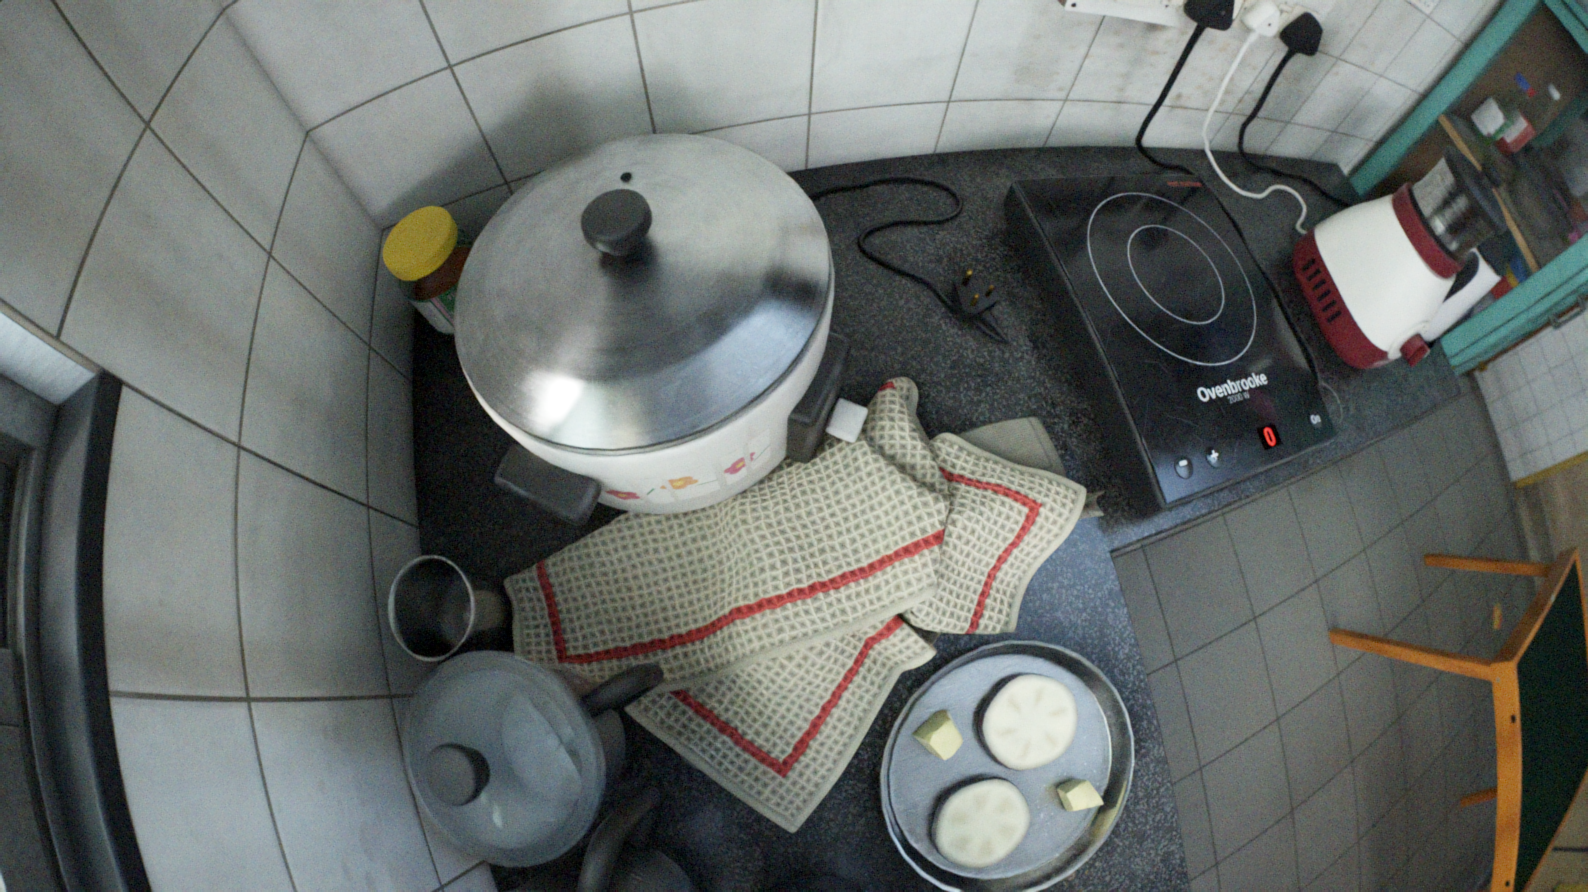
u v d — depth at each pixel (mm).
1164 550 1347
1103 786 436
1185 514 511
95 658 116
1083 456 522
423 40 314
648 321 323
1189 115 600
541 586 459
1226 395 481
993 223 594
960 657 442
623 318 323
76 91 85
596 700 330
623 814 293
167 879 109
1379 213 444
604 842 261
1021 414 531
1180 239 533
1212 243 537
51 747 89
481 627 382
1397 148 613
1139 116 598
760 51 439
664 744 437
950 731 426
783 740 440
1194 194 558
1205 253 531
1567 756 565
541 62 381
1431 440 1516
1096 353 494
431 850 329
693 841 415
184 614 184
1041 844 421
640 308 324
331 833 238
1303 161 704
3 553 100
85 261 124
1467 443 1535
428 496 483
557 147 474
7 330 82
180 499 197
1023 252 564
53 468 126
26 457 115
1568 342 1043
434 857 328
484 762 269
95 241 129
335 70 296
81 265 122
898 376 535
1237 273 528
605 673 440
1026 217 537
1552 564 815
